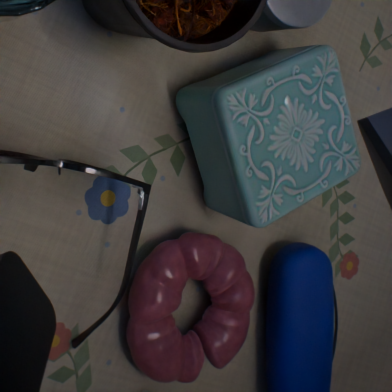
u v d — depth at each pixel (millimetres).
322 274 517
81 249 452
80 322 454
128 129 467
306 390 515
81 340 440
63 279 446
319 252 521
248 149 438
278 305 513
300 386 513
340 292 587
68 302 448
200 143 473
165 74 480
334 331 547
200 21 381
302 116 464
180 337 467
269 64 462
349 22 579
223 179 460
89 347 458
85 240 453
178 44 358
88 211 451
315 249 522
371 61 595
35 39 429
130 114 467
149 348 448
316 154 474
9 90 421
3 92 419
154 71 476
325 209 573
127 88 464
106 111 457
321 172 476
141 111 472
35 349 117
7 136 421
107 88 457
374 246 608
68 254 446
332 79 476
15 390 106
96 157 454
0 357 106
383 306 618
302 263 511
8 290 116
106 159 458
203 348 482
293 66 456
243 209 450
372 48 595
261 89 443
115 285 467
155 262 455
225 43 375
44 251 438
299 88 462
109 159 459
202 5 386
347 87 581
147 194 423
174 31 384
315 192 472
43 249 438
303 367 512
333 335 531
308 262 513
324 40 564
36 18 429
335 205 579
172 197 489
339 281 585
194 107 460
